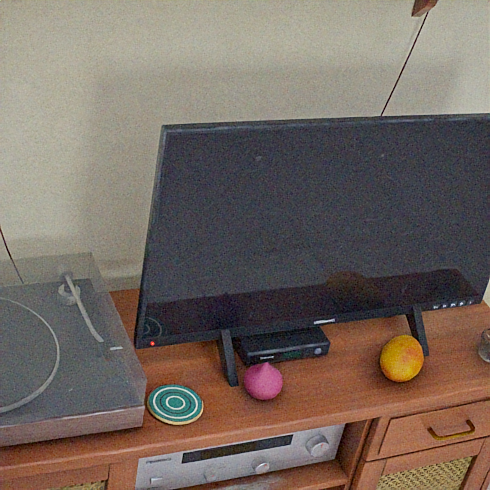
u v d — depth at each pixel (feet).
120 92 5.804
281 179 5.411
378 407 5.908
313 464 6.477
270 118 6.307
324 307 6.113
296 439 6.224
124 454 5.319
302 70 6.184
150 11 5.572
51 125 5.759
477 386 6.196
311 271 5.895
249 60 6.001
